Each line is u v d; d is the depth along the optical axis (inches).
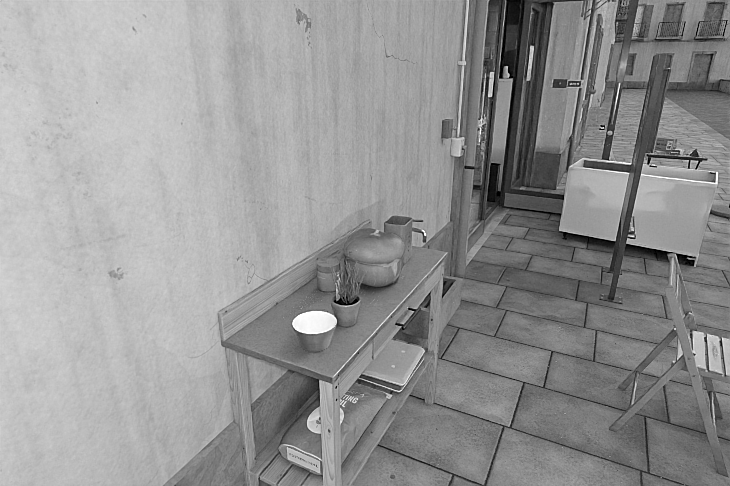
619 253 135.72
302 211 71.08
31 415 39.34
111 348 45.19
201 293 54.81
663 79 119.30
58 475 42.41
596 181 175.85
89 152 40.11
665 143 221.03
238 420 63.14
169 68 45.90
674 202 163.03
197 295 54.28
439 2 107.90
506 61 256.92
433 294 88.47
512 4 246.97
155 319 49.39
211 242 54.91
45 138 36.78
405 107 100.11
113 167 42.32
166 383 52.22
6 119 34.19
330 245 78.90
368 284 71.43
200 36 48.62
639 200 169.22
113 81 41.00
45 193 37.45
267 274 65.74
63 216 39.02
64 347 40.95
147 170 45.55
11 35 33.61
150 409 50.77
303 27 63.91
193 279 53.31
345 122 78.32
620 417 89.05
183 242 51.10
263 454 68.77
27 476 39.88
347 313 60.49
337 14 70.86
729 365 80.11
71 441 43.02
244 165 57.83
